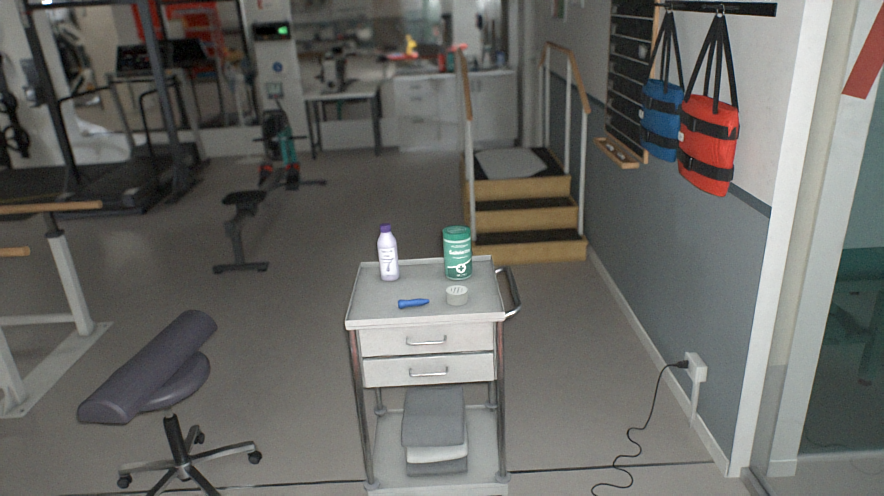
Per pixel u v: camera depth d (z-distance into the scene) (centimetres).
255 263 437.1
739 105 205.5
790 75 175.1
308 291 401.1
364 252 457.3
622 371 298.3
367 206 558.1
